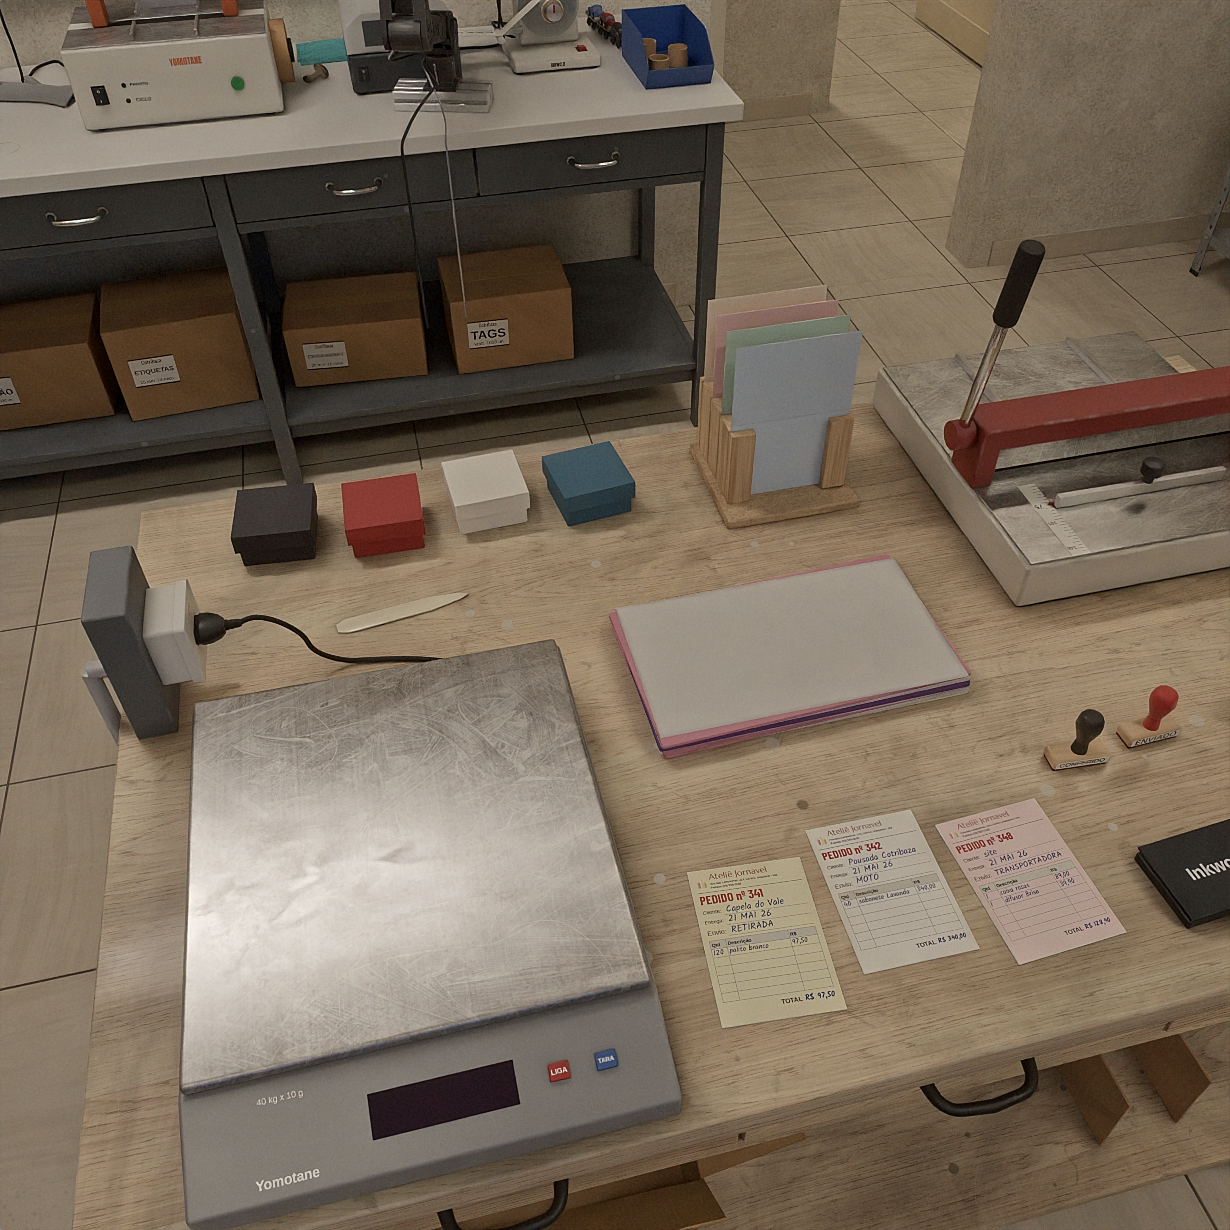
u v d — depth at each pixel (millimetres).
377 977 865
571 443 2967
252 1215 793
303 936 891
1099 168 3494
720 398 1358
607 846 948
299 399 2768
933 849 1032
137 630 1048
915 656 1170
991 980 940
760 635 1194
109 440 2652
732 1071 887
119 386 2816
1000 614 1249
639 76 2497
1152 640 1219
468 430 3012
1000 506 1274
